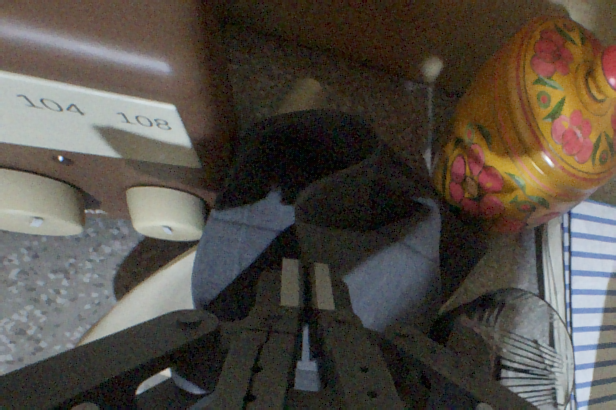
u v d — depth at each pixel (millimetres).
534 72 165
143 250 186
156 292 156
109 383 68
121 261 182
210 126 112
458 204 239
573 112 171
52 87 88
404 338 112
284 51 216
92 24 82
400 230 189
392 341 108
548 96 167
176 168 131
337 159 185
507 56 168
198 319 86
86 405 66
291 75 218
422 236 198
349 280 169
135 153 118
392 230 187
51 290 170
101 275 178
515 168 187
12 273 163
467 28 224
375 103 244
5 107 93
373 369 87
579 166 182
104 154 117
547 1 210
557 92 167
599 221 302
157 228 146
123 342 76
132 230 184
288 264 126
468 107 193
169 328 83
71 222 135
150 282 153
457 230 248
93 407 67
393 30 221
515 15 217
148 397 88
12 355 164
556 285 296
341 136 167
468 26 222
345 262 161
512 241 304
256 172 159
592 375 300
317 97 183
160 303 161
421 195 217
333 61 230
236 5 197
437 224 214
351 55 237
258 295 113
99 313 178
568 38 171
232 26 203
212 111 108
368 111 242
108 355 72
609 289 309
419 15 212
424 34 225
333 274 156
